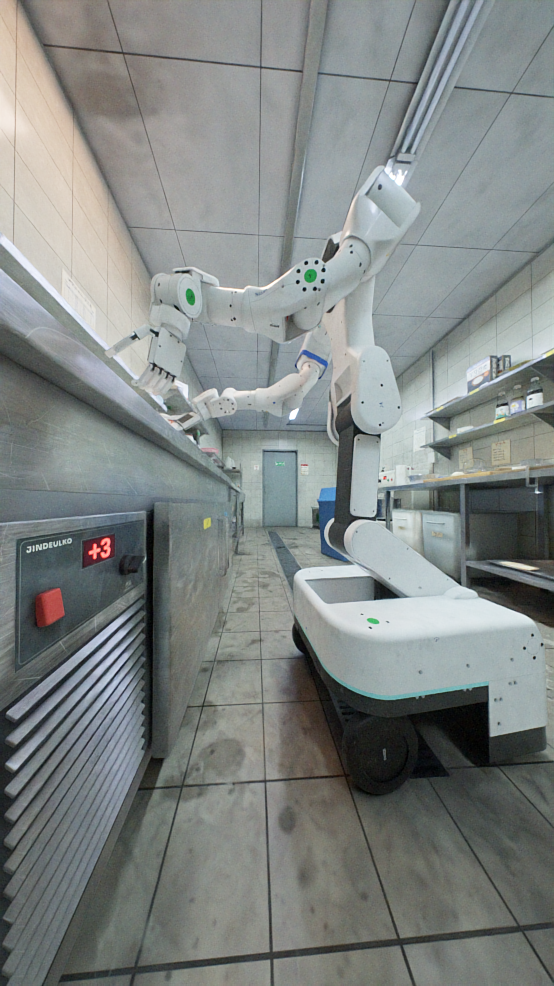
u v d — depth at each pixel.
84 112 1.063
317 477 5.814
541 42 0.902
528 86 0.998
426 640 0.497
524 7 0.838
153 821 0.453
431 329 2.404
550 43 0.904
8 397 0.194
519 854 0.410
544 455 1.632
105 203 1.281
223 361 2.949
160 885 0.378
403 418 3.188
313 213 1.436
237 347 2.682
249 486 5.717
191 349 2.716
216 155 1.196
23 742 0.203
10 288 0.161
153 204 1.392
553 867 0.396
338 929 0.339
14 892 0.189
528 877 0.385
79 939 0.331
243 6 0.836
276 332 0.571
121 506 0.358
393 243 0.493
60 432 0.246
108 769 0.310
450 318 2.260
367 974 0.306
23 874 0.197
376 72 0.965
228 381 3.439
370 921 0.345
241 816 0.460
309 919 0.347
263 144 1.159
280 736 0.617
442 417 2.410
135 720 0.380
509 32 0.883
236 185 1.309
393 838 0.430
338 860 0.404
